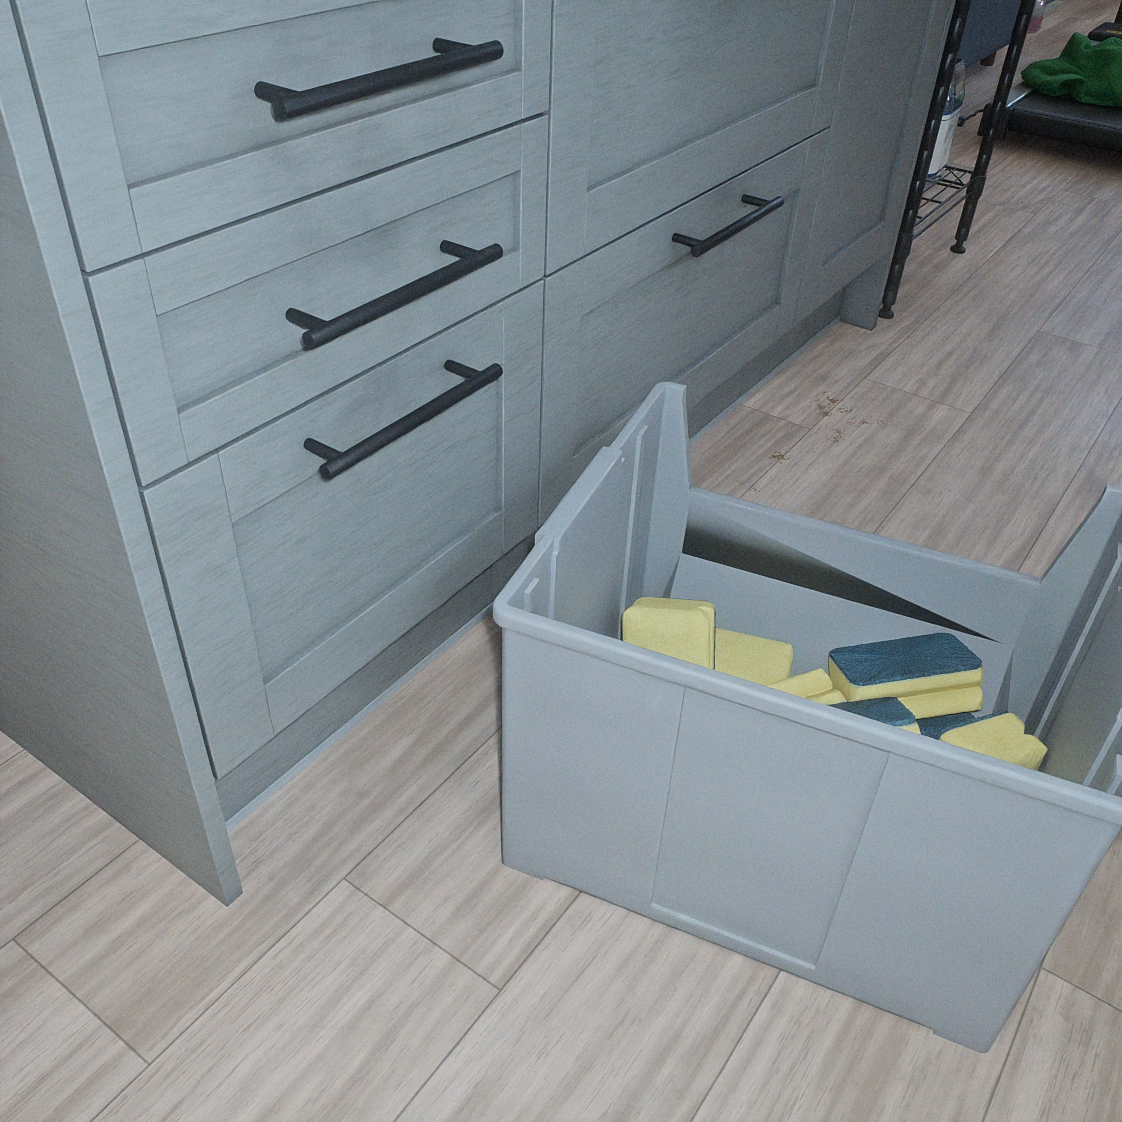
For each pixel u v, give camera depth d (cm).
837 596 111.2
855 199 157.2
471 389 84.6
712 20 103.2
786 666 108.9
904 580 106.7
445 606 115.9
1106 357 184.3
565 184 92.0
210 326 67.0
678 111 104.6
